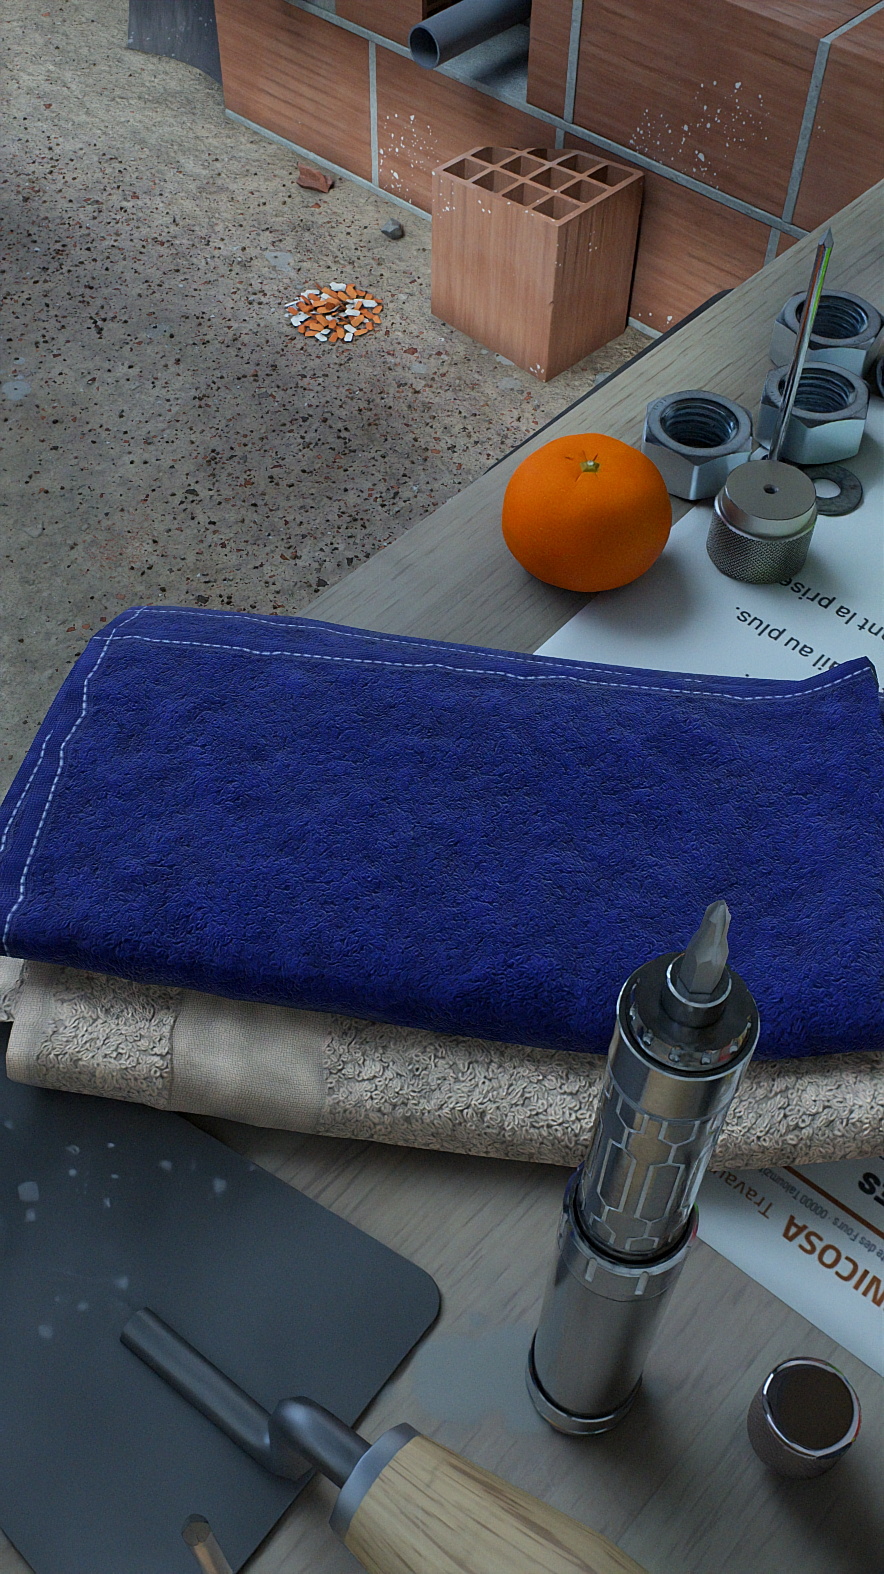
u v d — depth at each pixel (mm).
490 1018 343
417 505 1672
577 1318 261
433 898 356
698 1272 335
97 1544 297
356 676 401
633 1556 299
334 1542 300
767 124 1579
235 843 365
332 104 2015
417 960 346
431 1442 257
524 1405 316
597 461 449
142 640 410
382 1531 244
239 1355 320
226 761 381
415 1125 342
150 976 350
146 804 372
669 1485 307
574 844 367
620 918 353
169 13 2243
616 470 446
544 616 459
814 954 338
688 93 1623
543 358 1786
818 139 1548
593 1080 345
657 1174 211
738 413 492
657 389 528
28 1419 310
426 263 1960
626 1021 192
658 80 1639
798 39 1497
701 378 532
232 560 1614
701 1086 188
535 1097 343
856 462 505
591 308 1787
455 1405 316
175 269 1939
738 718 394
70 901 354
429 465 1714
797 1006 331
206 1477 305
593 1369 277
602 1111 211
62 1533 298
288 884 358
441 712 392
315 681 399
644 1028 187
